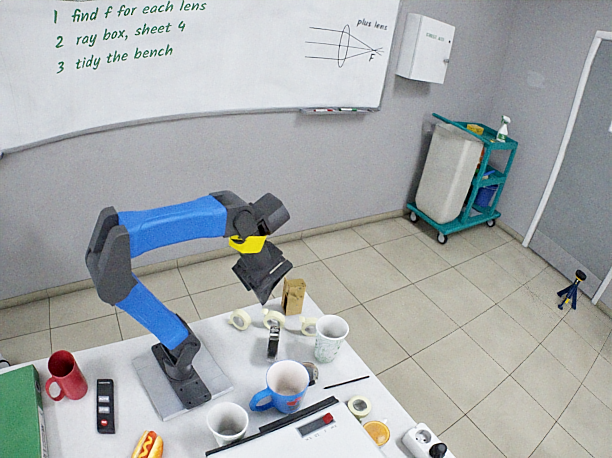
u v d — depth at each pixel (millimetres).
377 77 2212
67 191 1547
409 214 3243
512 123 2957
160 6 1299
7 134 1170
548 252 2899
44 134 1300
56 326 1603
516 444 1420
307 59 1892
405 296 2309
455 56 2479
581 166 2433
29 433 508
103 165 1608
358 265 2512
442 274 2562
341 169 2521
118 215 511
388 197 2969
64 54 1157
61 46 1127
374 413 786
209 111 1771
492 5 2347
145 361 782
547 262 2924
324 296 2207
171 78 1557
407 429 754
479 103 2957
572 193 2572
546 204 2838
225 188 2107
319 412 674
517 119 2897
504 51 2752
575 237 2618
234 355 871
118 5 1177
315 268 2417
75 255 1753
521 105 2815
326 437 625
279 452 585
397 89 2377
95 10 1128
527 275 2712
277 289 2197
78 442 560
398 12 1979
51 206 1524
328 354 868
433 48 2132
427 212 2890
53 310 1685
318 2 1704
